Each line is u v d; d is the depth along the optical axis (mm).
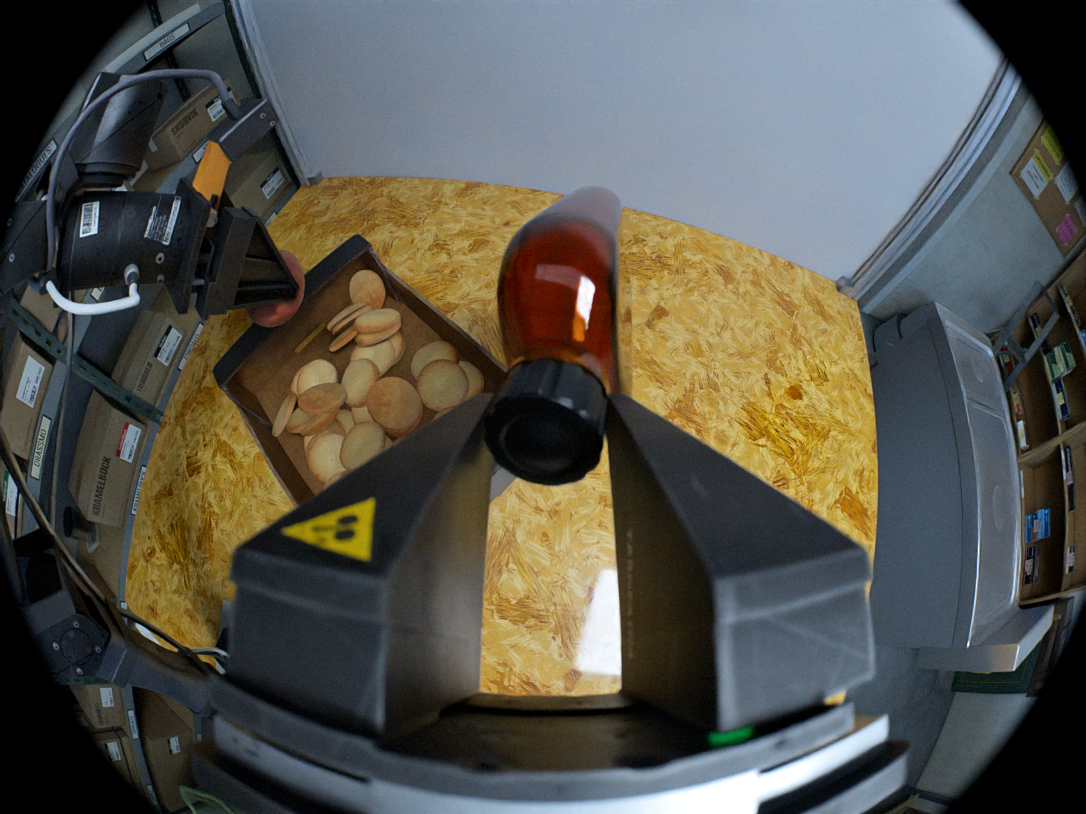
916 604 513
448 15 357
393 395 467
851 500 479
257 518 439
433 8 343
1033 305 751
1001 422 506
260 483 459
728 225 640
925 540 557
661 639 54
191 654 217
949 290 1197
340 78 465
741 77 366
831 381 558
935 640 401
